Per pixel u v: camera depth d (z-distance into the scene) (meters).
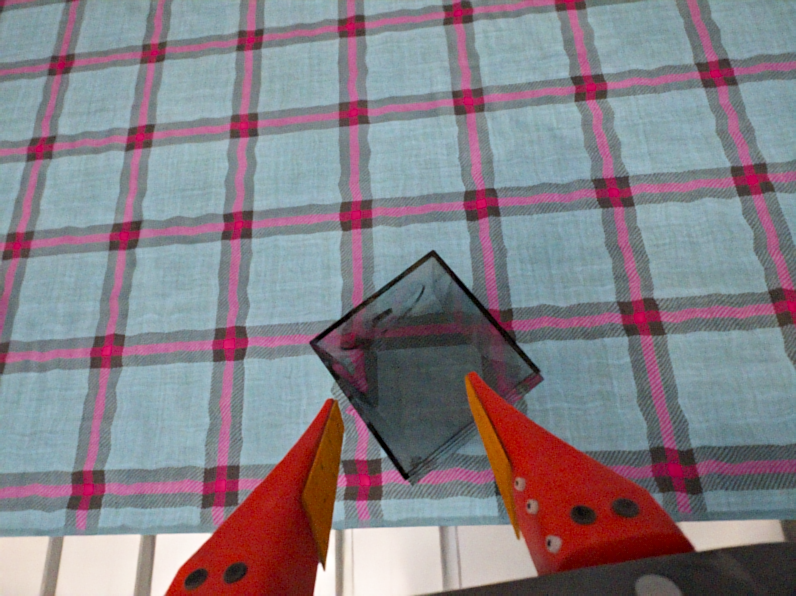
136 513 0.264
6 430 0.289
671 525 0.075
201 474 0.267
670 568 0.063
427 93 0.333
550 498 0.086
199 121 0.349
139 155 0.345
